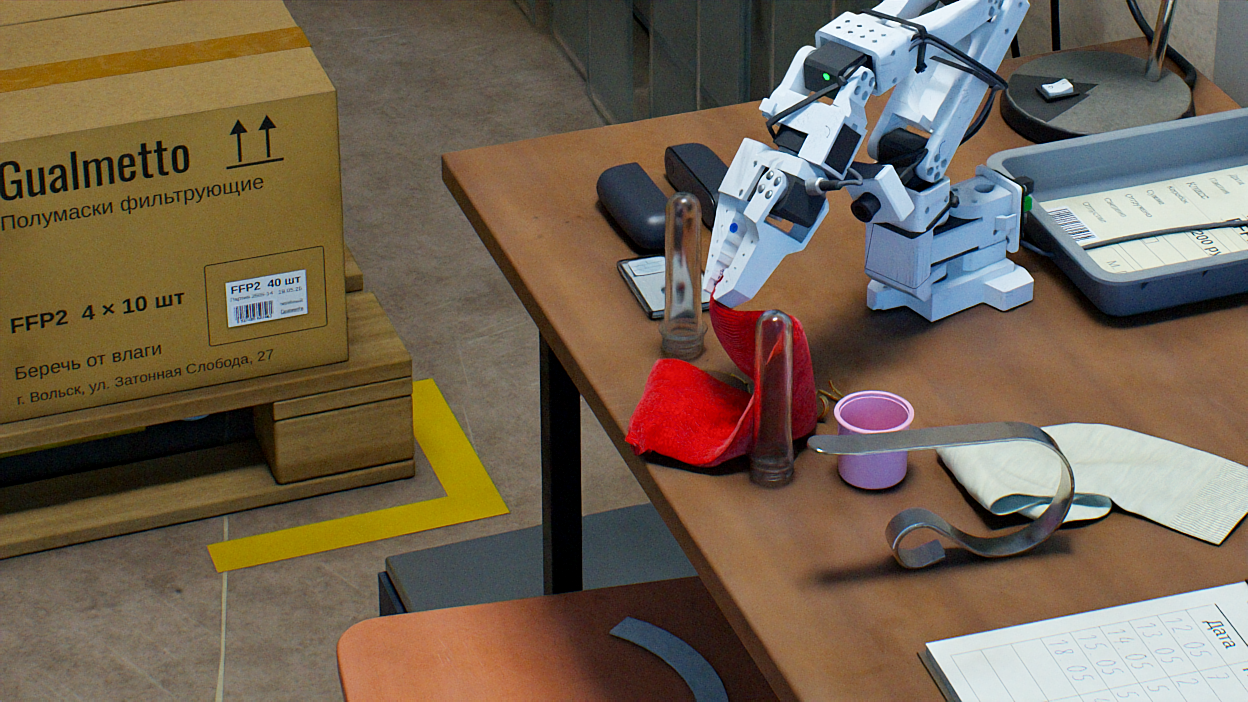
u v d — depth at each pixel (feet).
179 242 10.660
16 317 10.559
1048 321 7.470
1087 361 7.317
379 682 7.797
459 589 10.184
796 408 6.911
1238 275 7.534
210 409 10.888
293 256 10.831
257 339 10.909
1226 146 8.119
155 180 10.539
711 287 6.944
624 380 7.225
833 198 7.979
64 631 10.490
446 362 11.971
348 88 13.936
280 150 10.656
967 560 6.628
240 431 11.545
